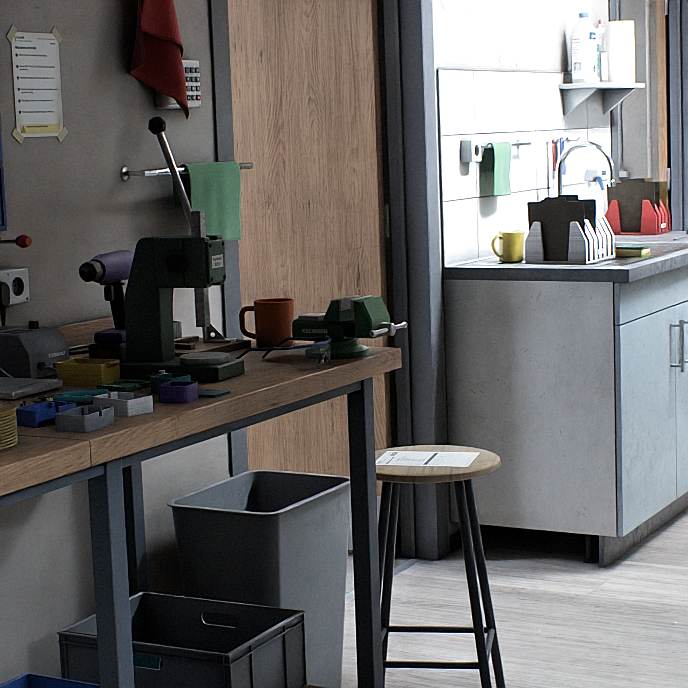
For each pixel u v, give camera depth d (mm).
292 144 5030
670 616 4389
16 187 3277
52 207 3378
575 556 5027
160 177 3708
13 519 3302
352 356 3120
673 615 4397
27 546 3343
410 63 4861
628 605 4503
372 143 4906
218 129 3897
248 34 5049
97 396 2622
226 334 3957
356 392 3227
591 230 5010
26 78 3291
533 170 5596
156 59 3617
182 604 3440
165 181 3726
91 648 3206
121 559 2539
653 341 5030
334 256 5016
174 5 3618
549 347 4874
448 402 5062
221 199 3783
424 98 4856
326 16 4919
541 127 5647
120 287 3119
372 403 3251
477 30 5184
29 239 2879
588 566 4910
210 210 3742
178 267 2890
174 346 2998
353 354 3121
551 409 4897
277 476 3938
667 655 4073
